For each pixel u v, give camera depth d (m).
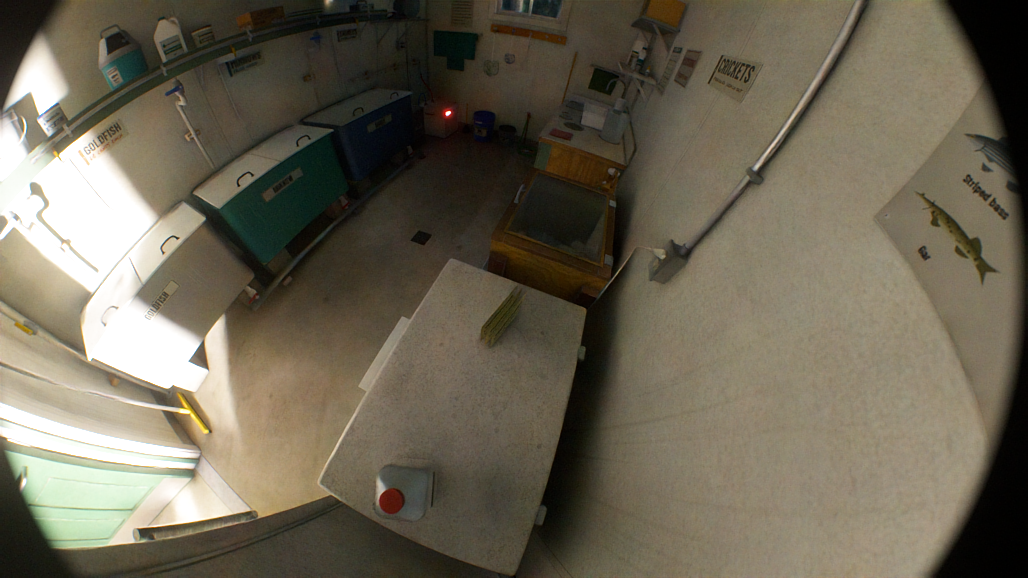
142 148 0.596
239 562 0.144
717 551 0.163
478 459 0.511
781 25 0.238
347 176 1.959
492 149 3.104
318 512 0.419
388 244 1.933
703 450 0.285
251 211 1.143
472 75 2.768
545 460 0.524
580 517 0.492
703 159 0.564
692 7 0.742
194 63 0.572
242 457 0.882
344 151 1.735
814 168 0.214
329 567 0.254
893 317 0.090
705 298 0.431
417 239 2.001
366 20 1.417
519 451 0.532
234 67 0.914
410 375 0.607
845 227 0.162
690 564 0.182
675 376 0.436
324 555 0.278
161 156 0.729
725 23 0.465
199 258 0.892
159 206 0.816
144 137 0.583
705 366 0.365
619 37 1.922
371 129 1.849
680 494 0.278
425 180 2.512
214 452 0.834
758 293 0.298
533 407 0.599
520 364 0.664
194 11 0.471
